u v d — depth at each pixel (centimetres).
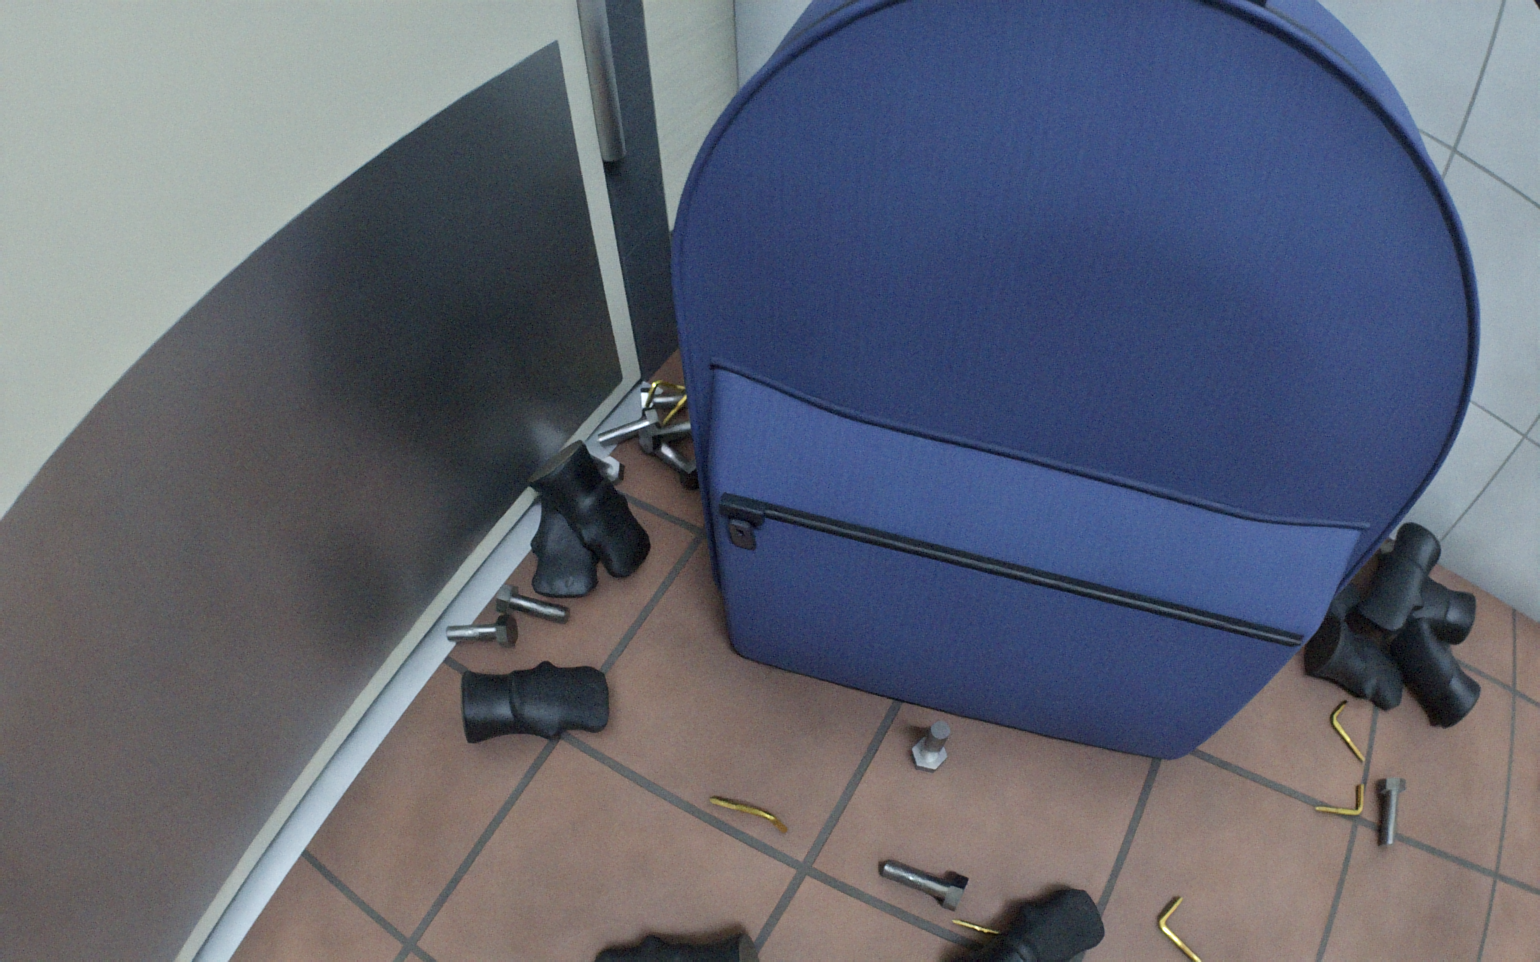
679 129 49.1
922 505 31.2
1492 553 43.0
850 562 34.2
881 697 44.9
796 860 39.6
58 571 22.4
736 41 49.6
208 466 28.3
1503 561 42.6
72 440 21.6
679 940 37.2
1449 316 18.6
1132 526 29.0
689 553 50.8
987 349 26.1
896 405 29.6
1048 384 26.3
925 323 26.1
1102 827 39.5
